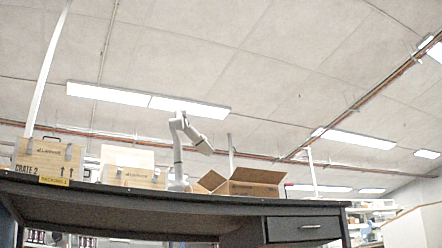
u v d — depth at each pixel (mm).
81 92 4137
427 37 3471
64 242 3586
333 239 1658
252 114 5042
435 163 8040
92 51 3540
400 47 3721
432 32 3423
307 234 1511
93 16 3077
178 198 1293
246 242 1561
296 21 3361
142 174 1711
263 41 3633
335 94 4668
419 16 3197
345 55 3882
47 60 2256
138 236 1851
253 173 1603
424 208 2149
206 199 1335
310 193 9043
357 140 6045
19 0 2685
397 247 2397
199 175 7137
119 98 4344
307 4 3139
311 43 3682
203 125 5241
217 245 4115
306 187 8358
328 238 1559
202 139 1965
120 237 1802
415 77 4316
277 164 6895
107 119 4873
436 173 8412
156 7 3083
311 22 3374
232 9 3184
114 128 5128
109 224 1664
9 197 1227
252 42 3641
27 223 1593
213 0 3063
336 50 3793
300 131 5641
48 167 1353
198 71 4049
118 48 3552
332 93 4642
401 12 3169
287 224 1493
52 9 2891
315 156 6679
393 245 2462
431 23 3281
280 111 5013
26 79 3807
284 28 3455
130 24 3245
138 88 4259
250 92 4522
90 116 4757
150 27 3321
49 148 1396
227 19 3306
